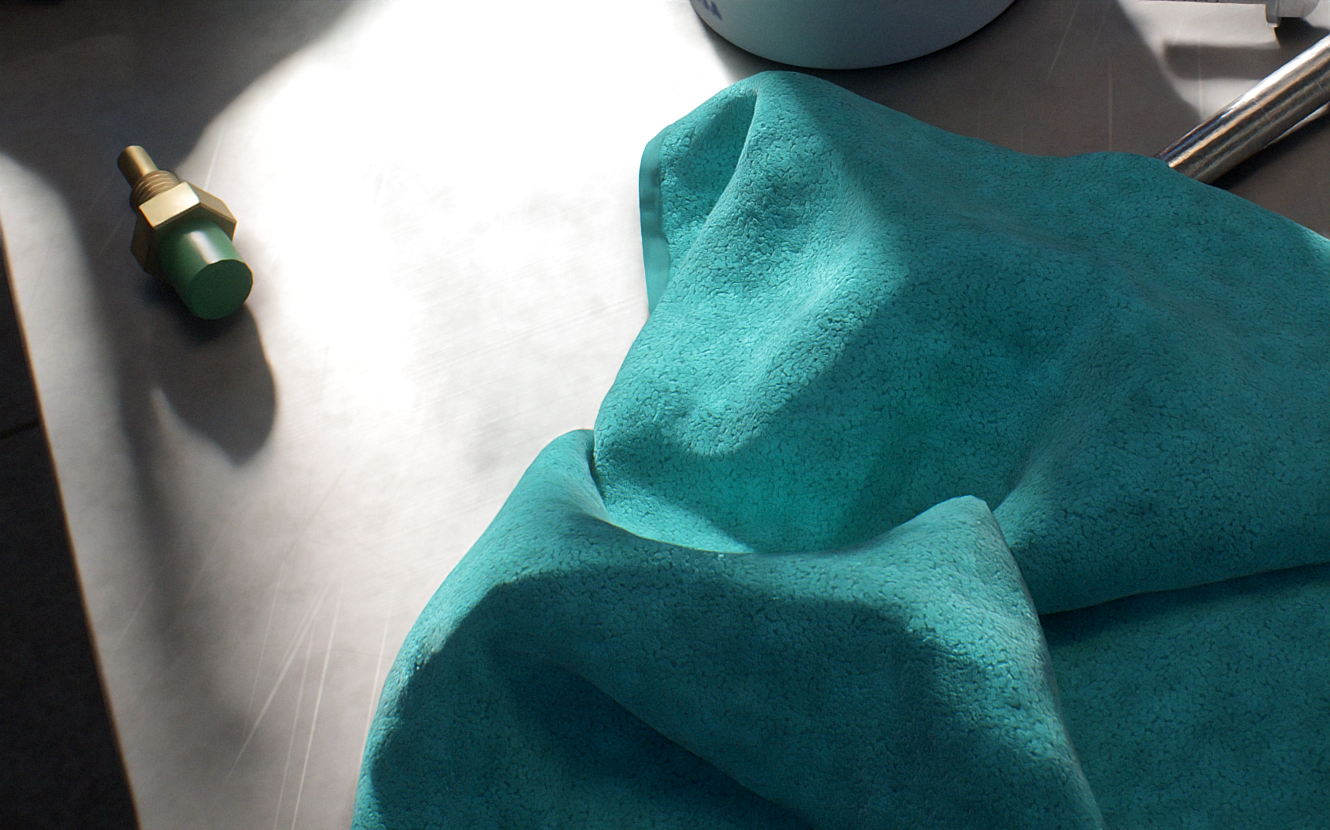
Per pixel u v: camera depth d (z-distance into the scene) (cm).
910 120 58.1
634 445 53.8
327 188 61.5
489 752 48.0
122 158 61.4
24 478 171.1
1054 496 49.3
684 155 59.3
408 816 48.7
